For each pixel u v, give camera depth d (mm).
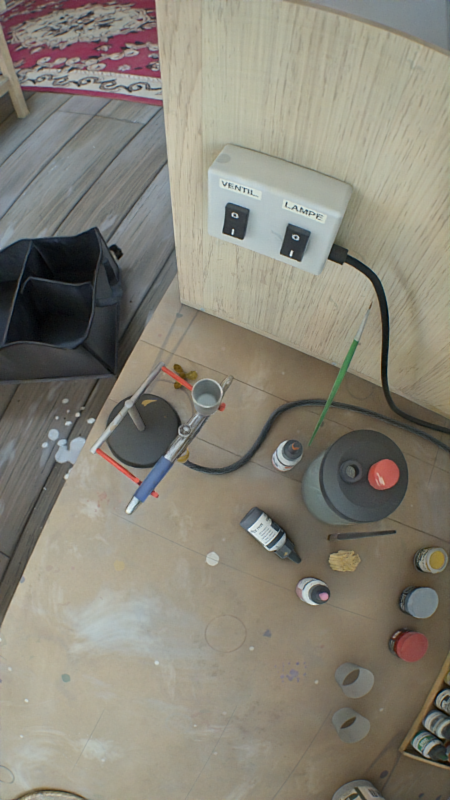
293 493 477
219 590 445
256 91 228
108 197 1602
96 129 1749
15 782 354
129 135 1727
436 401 481
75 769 369
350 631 429
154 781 368
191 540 462
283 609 438
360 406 508
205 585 447
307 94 215
